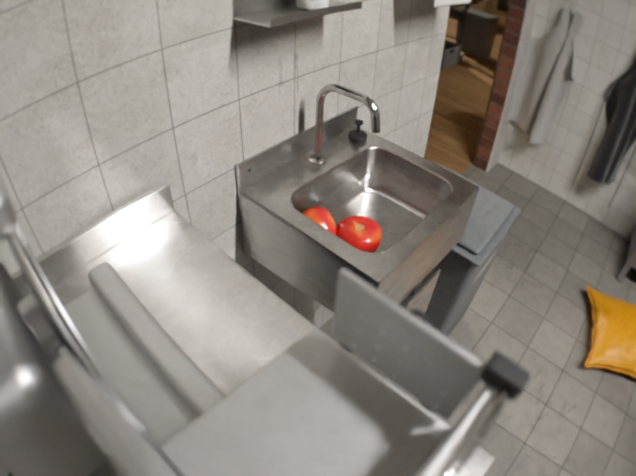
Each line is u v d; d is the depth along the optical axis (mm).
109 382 438
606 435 1240
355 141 1052
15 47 413
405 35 1079
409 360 352
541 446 1254
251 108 821
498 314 1712
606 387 1401
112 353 482
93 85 543
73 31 469
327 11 685
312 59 871
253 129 856
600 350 1442
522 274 1882
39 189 555
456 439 255
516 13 1807
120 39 535
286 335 586
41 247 604
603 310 1575
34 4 399
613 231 2139
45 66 465
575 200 2281
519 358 1545
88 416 162
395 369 375
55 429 283
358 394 397
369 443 359
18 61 428
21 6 385
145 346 461
